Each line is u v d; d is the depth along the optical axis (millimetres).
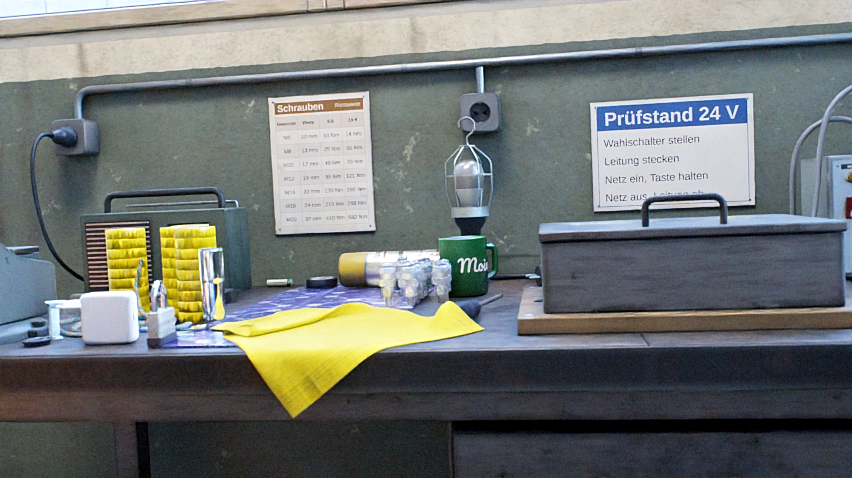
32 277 1150
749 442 891
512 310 1160
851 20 1517
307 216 1687
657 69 1573
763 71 1545
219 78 1683
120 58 1730
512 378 891
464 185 1485
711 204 1569
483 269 1334
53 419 1031
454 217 1495
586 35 1588
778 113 1546
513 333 974
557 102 1604
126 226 1549
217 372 940
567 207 1613
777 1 1534
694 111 1563
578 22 1589
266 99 1689
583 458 919
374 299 1331
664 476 907
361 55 1655
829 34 1513
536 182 1619
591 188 1604
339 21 1738
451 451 956
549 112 1607
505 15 1608
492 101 1568
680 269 954
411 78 1643
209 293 1145
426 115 1643
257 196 1704
